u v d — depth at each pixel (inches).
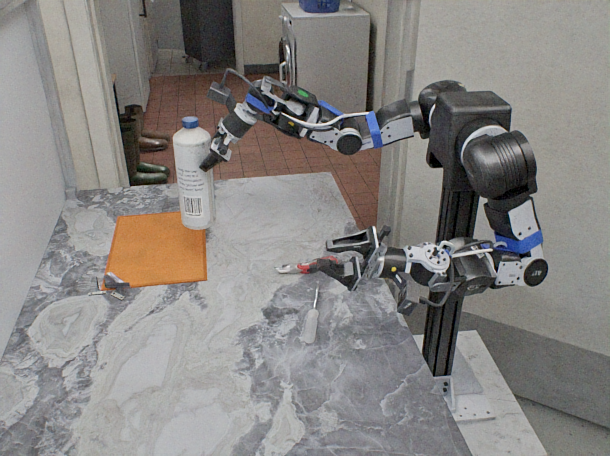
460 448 37.69
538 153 67.36
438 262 39.47
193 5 226.41
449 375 57.04
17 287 49.94
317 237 60.87
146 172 147.30
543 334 77.34
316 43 163.53
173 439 38.34
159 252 58.12
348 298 51.68
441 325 54.09
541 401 82.11
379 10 161.48
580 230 68.81
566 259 71.23
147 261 56.69
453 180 44.29
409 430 38.96
